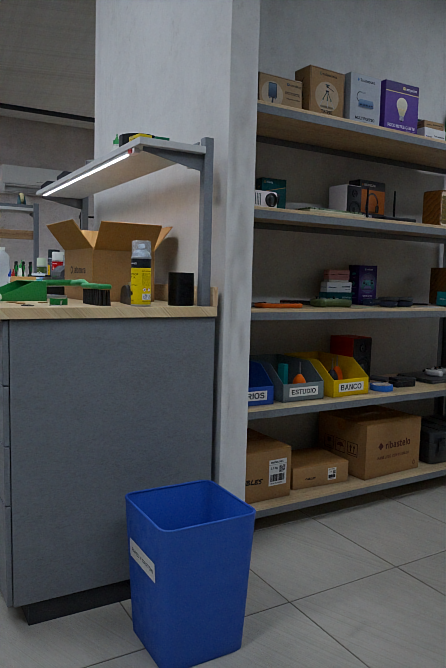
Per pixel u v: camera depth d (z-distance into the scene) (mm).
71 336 1526
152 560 1378
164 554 1330
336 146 2545
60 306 1529
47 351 1498
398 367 3008
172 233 2044
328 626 1591
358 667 1421
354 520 2310
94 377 1569
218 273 1765
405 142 2432
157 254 2163
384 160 2752
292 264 2596
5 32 4076
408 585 1817
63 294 2141
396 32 2776
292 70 2494
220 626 1432
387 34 2749
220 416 1777
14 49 4390
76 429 1557
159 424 1682
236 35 1672
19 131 6389
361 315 2278
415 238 2910
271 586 1797
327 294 2549
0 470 1526
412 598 1742
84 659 1424
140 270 1612
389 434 2490
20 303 1611
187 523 1641
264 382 2188
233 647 1464
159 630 1375
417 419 2587
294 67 2498
